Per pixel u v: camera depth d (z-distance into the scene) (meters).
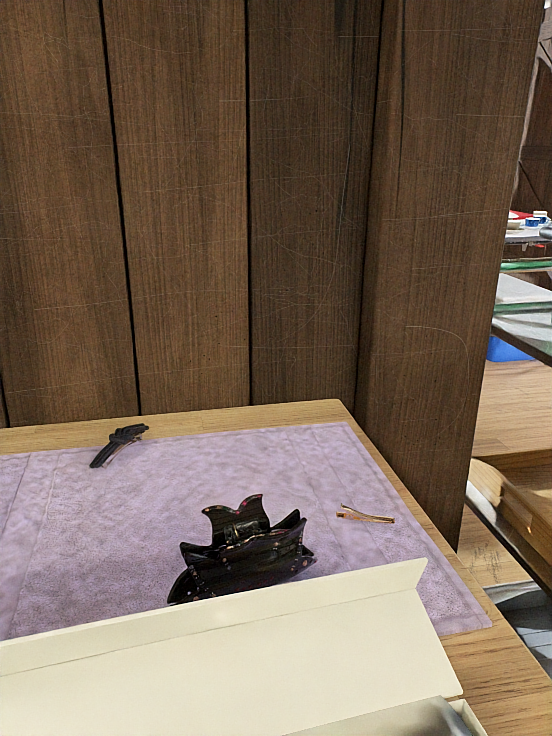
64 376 0.745
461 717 0.304
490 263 0.766
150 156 0.671
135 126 0.656
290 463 0.606
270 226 0.728
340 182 0.726
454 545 0.940
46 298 0.705
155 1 0.618
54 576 0.451
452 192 0.719
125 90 0.641
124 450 0.630
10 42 0.604
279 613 0.322
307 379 0.819
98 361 0.747
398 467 0.859
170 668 0.299
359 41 0.672
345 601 0.333
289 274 0.757
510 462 1.102
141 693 0.289
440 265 0.752
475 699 0.360
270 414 0.721
